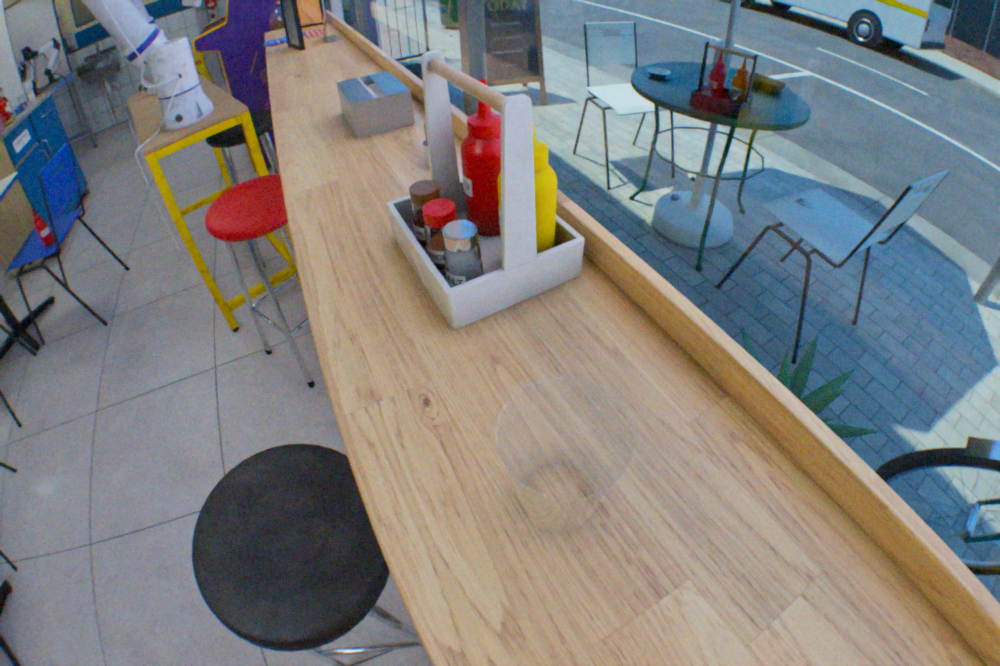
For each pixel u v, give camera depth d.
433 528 0.321
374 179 0.737
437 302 0.501
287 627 0.440
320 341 0.467
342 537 0.545
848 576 0.268
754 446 0.371
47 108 2.098
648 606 0.272
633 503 0.337
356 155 0.809
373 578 0.511
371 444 0.376
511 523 0.326
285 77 1.267
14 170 1.666
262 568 0.493
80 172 2.568
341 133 0.892
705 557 0.298
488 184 0.551
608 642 0.254
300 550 0.522
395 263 0.568
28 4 2.306
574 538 0.316
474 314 0.485
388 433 0.386
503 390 0.424
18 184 1.717
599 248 0.544
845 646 0.224
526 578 0.292
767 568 0.285
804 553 0.290
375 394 0.418
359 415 0.399
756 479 0.346
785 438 0.360
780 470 0.350
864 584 0.259
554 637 0.258
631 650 0.248
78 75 3.213
